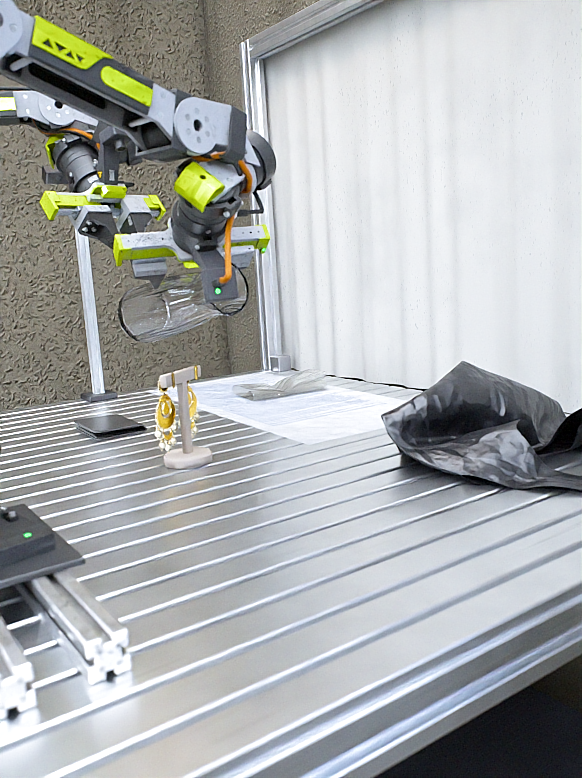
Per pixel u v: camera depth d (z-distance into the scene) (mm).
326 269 1616
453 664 496
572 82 1059
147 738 424
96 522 784
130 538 731
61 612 516
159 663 498
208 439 1122
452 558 637
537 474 834
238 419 1250
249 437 1130
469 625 523
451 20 1229
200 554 680
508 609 542
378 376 1514
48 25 614
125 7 1996
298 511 779
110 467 1005
